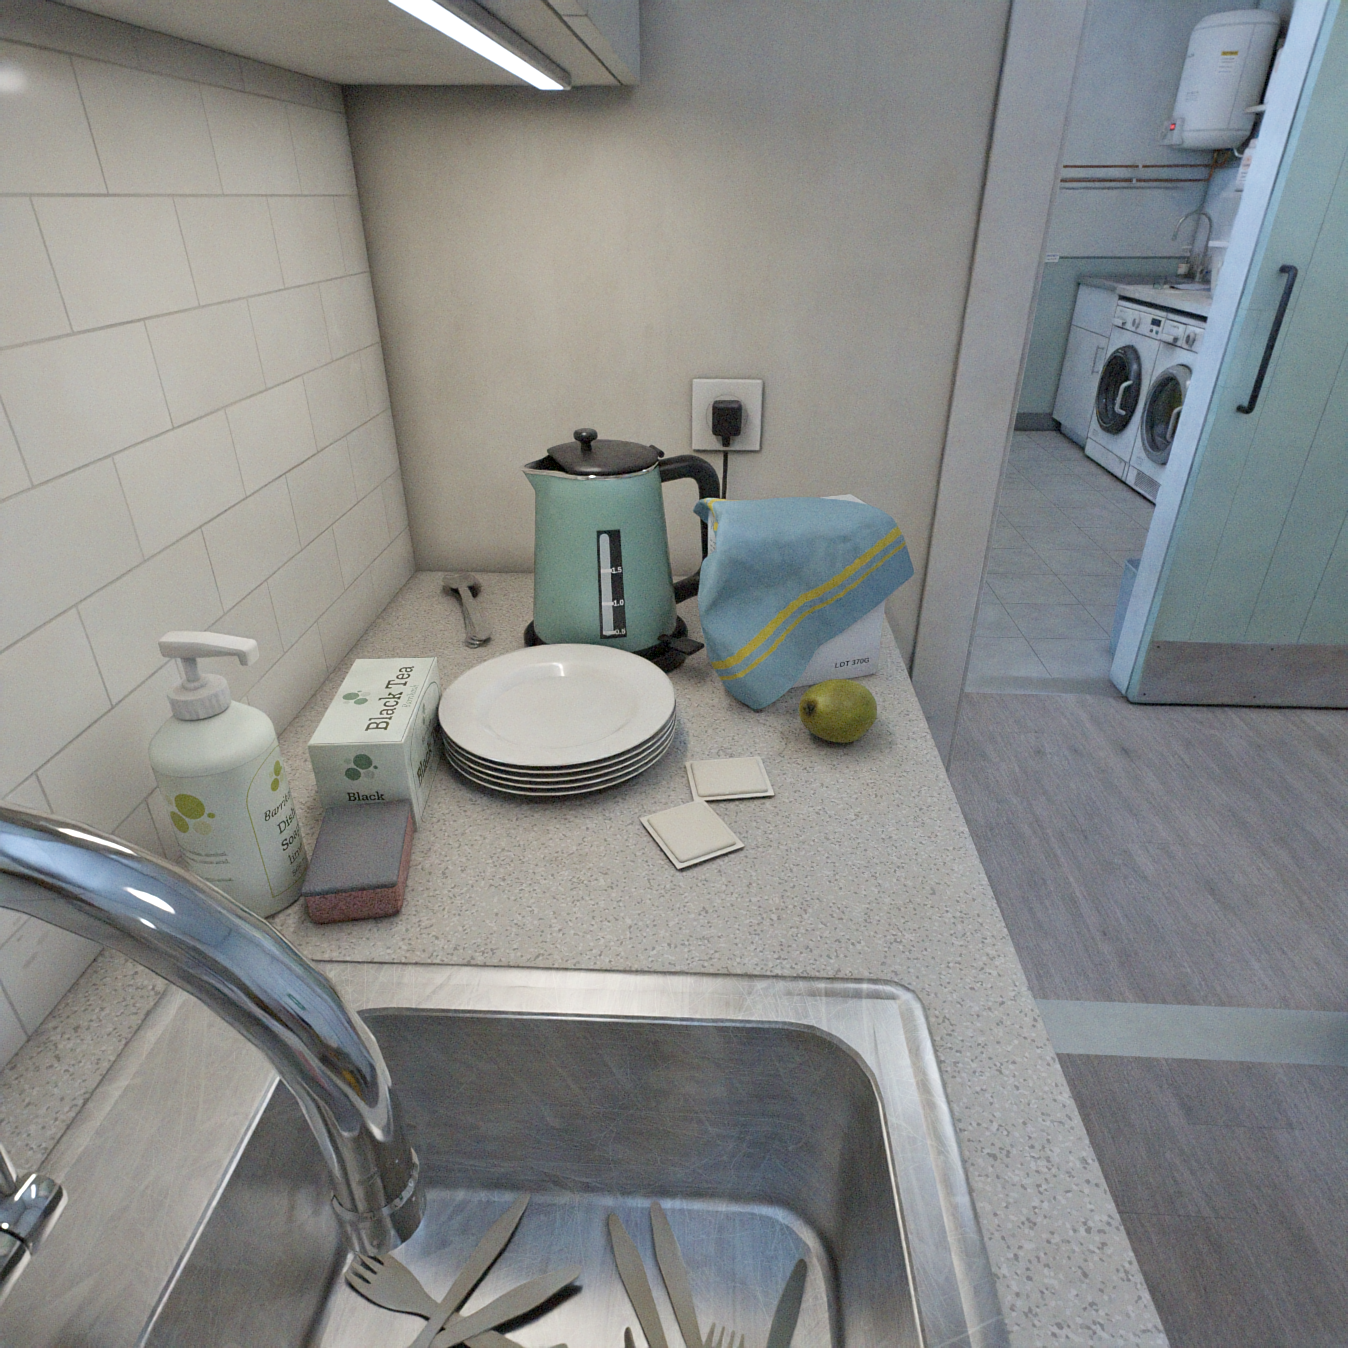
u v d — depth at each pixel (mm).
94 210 567
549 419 1087
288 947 225
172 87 644
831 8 882
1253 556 2434
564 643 903
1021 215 951
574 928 608
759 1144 580
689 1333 530
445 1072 564
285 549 823
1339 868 2033
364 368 997
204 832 570
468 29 522
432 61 750
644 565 879
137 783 620
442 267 1010
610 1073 559
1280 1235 1319
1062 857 2060
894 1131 475
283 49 696
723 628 825
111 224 582
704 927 609
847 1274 529
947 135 929
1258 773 2365
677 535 1152
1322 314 2139
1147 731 2547
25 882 198
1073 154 5061
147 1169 456
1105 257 5303
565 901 631
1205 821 2182
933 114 920
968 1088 501
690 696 890
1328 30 1888
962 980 569
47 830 204
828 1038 530
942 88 909
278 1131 503
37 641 526
